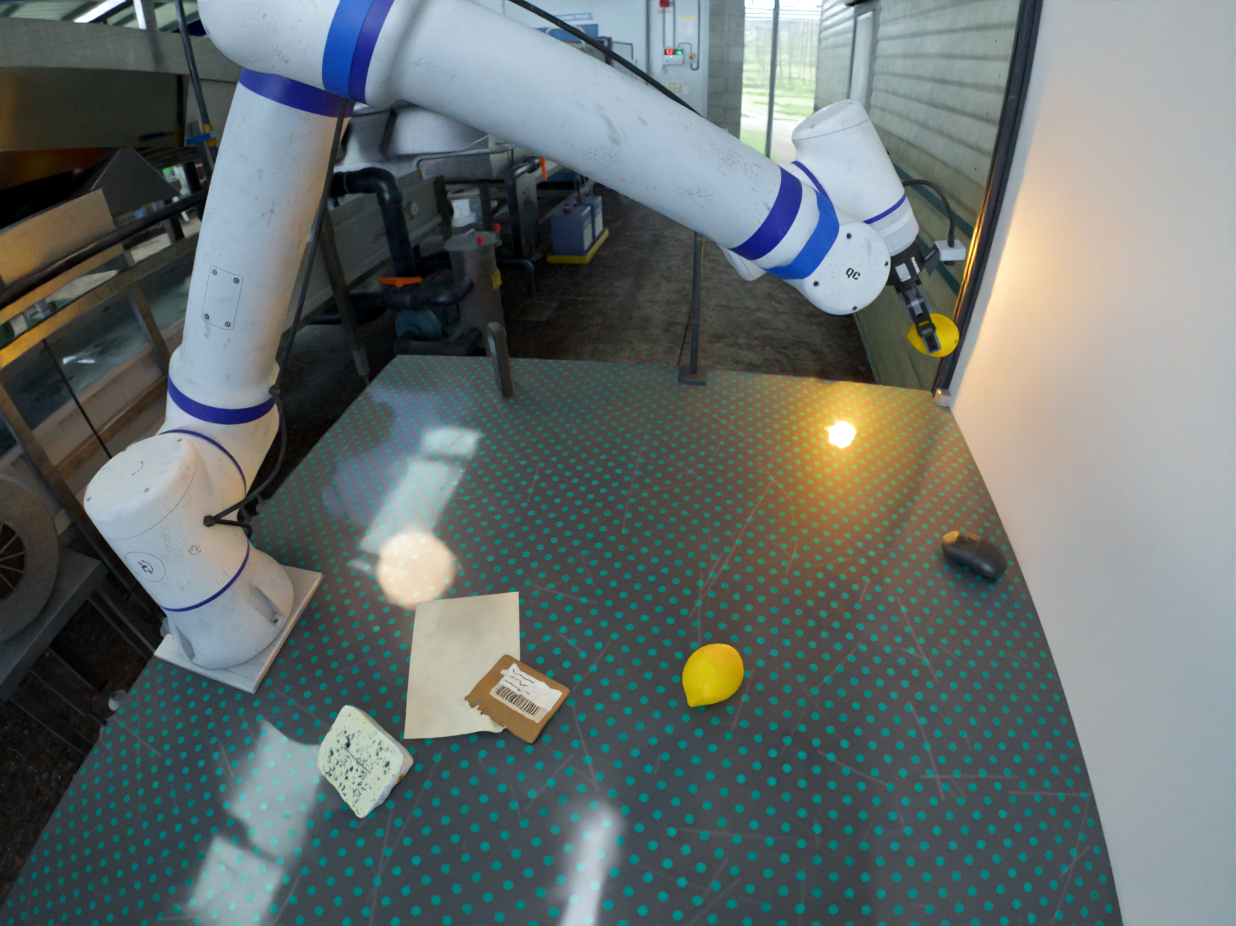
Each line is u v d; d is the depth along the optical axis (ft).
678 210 1.566
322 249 7.046
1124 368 1.792
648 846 1.690
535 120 1.307
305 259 6.877
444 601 2.505
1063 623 2.087
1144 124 1.506
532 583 2.589
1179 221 1.410
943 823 1.658
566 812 1.786
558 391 3.845
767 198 1.536
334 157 1.540
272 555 2.713
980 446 3.133
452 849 1.668
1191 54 1.169
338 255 7.243
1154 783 1.332
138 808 1.620
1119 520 1.789
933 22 5.494
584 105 1.293
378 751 1.844
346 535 2.830
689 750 1.961
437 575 2.626
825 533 2.785
